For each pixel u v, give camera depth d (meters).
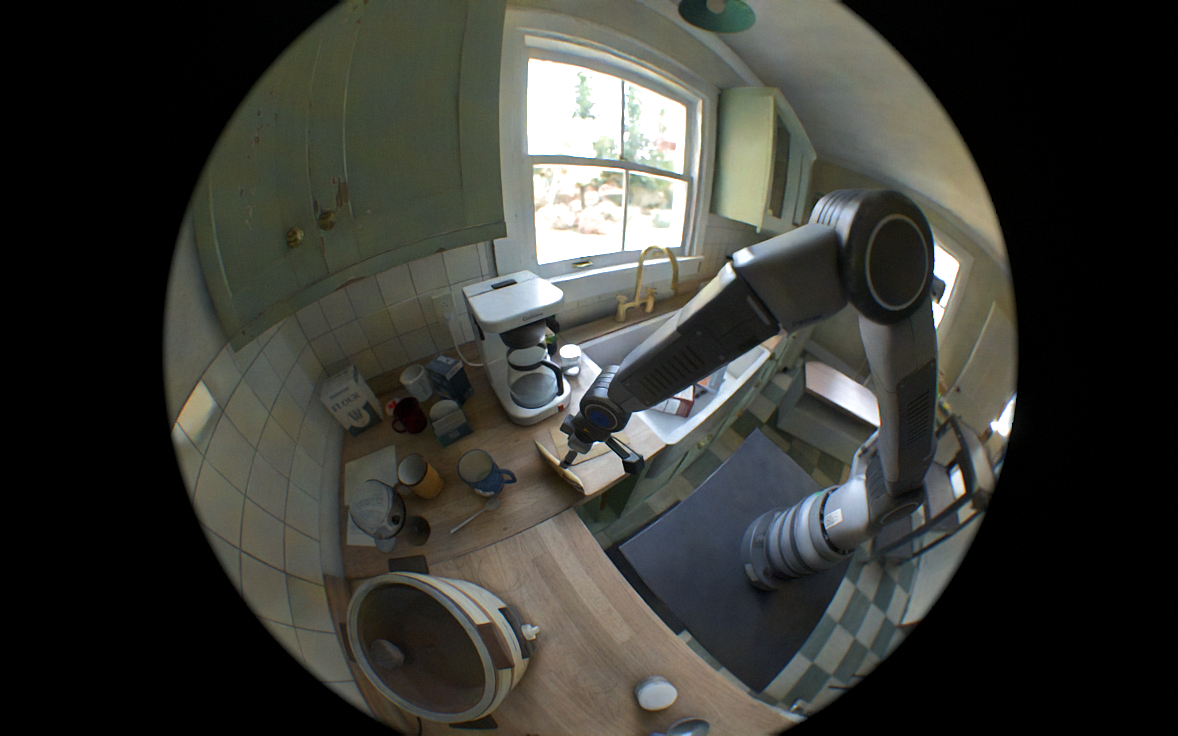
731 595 0.255
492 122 0.257
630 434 0.593
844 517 0.156
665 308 1.169
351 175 0.178
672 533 0.397
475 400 0.671
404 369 0.667
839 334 1.959
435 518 0.375
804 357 2.306
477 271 0.682
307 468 0.255
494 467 0.418
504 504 0.431
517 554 0.344
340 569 0.175
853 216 0.059
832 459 1.187
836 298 0.089
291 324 0.323
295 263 0.170
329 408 0.403
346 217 0.205
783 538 0.248
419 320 0.643
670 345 0.171
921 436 0.058
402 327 0.616
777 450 0.530
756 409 1.725
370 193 0.217
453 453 0.519
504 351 0.636
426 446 0.523
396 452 0.489
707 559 0.336
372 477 0.409
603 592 0.290
